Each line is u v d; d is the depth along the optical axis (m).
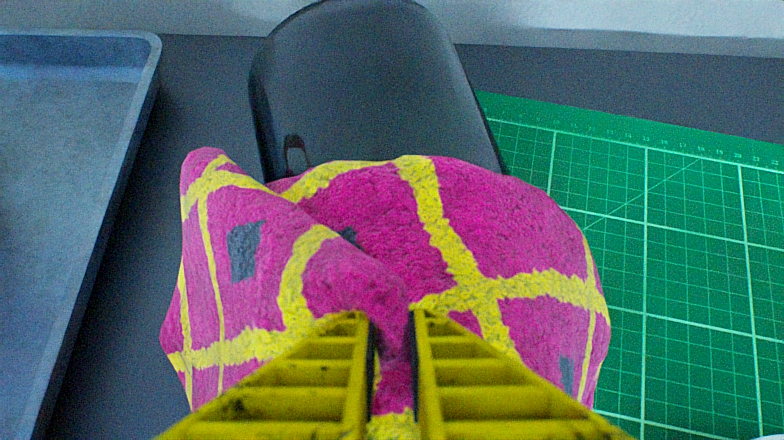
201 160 0.225
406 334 0.147
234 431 0.090
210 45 0.383
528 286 0.180
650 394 0.267
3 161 0.330
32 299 0.287
